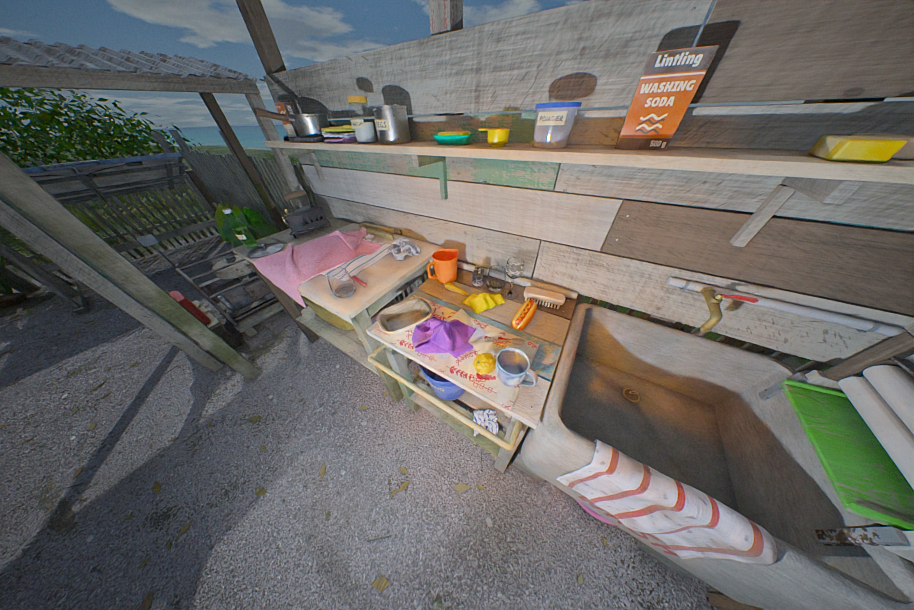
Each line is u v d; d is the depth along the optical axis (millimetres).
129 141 6054
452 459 1116
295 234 1251
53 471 1106
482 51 625
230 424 1272
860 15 353
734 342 827
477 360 626
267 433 1231
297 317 1557
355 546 893
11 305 2139
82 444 1204
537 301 880
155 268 2710
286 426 1257
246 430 1245
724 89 458
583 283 868
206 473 1093
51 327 1938
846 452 455
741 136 481
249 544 903
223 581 828
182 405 1365
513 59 601
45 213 744
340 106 983
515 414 567
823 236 500
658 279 724
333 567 851
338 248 1124
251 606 781
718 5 410
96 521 962
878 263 481
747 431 671
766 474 581
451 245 1117
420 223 1141
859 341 565
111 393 1437
